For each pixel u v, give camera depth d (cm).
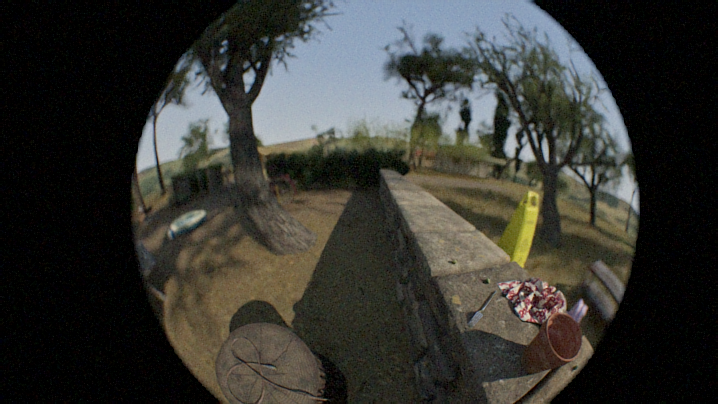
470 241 65.4
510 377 10.3
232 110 87.4
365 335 75.5
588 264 84.3
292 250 146.7
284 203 290.1
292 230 142.7
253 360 21.7
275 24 58.1
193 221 136.5
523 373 9.5
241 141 98.1
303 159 401.9
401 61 820.9
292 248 146.2
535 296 26.2
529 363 9.9
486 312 29.0
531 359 10.1
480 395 9.8
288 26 81.3
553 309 19.2
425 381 34.7
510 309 27.7
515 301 28.6
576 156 205.2
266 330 35.8
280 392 15.2
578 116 74.2
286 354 29.9
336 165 408.6
